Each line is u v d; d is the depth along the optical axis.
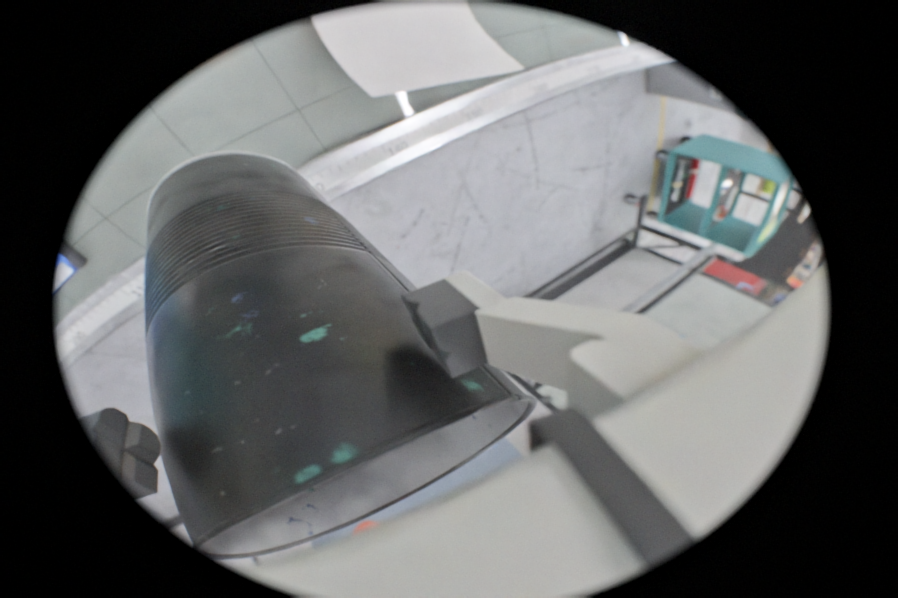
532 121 1.385
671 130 1.932
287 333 0.068
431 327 0.054
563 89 0.371
